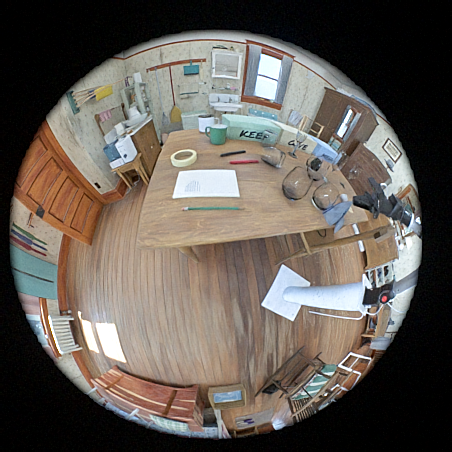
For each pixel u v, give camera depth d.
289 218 0.312
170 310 0.826
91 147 0.510
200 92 0.983
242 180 0.363
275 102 1.096
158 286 0.901
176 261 0.993
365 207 0.164
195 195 0.328
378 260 0.552
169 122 1.439
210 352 0.679
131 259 0.978
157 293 0.876
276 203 0.331
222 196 0.332
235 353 0.673
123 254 0.992
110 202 1.242
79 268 0.863
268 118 1.264
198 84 0.801
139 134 0.851
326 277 0.914
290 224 0.304
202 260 1.002
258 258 1.014
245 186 0.352
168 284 0.913
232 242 1.068
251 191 0.345
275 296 0.868
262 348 0.680
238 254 1.027
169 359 0.615
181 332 0.751
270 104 1.147
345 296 0.272
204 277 0.948
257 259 1.010
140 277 0.919
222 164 0.395
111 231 1.086
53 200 0.341
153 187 0.350
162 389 0.322
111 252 0.991
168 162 0.405
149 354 0.610
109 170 0.916
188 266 0.980
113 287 0.850
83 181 0.727
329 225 0.310
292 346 0.648
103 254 0.974
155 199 0.329
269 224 0.302
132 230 1.096
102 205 1.213
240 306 0.856
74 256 0.914
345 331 0.544
